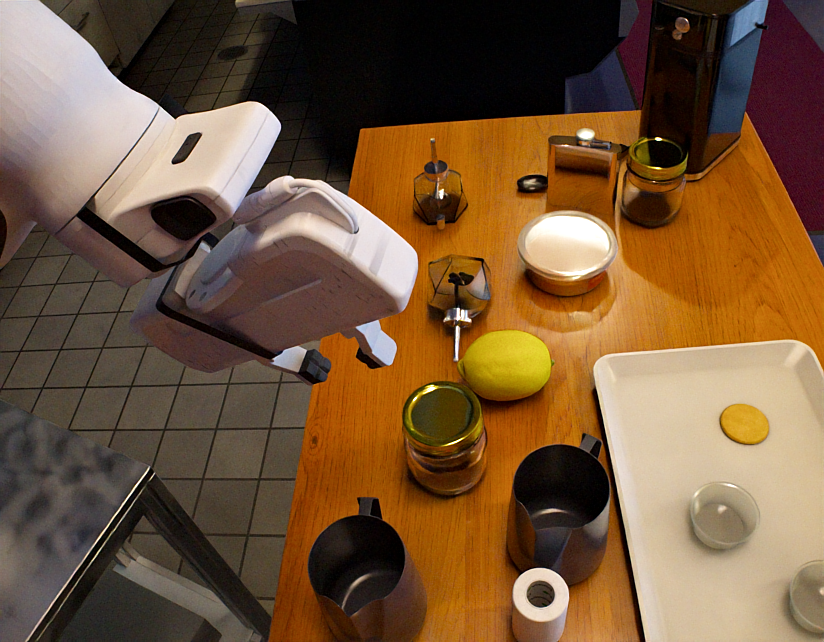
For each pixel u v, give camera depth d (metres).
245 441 1.852
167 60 3.509
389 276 0.349
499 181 1.001
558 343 0.790
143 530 1.706
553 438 0.708
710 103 0.857
